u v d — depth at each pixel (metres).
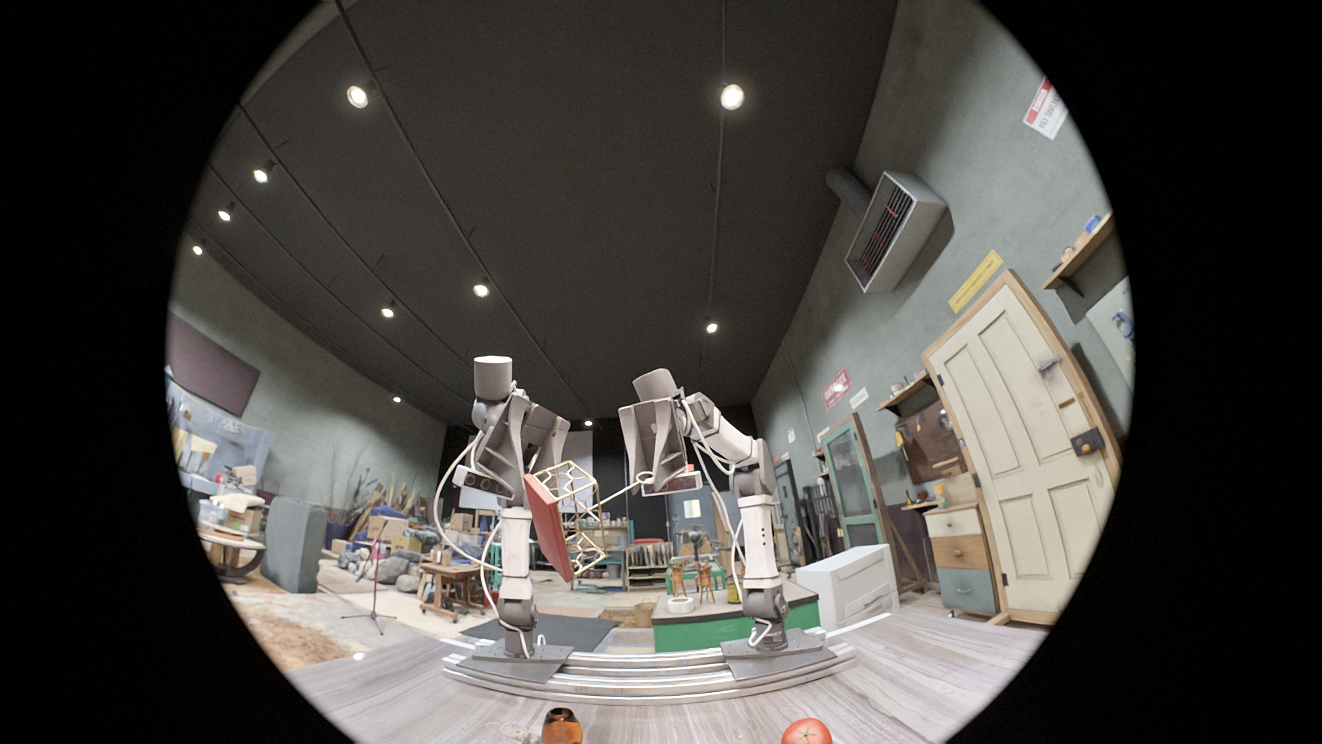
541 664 0.411
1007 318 1.043
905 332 2.449
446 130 2.160
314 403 4.479
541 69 1.877
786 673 0.342
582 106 2.227
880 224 2.170
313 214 2.408
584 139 2.515
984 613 0.909
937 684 0.187
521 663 0.403
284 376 3.782
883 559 1.638
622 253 3.849
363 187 2.383
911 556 2.182
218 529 1.186
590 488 7.980
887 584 1.523
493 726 0.235
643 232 3.580
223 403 2.368
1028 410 0.916
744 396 8.388
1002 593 0.834
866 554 1.641
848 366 3.598
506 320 4.827
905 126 1.781
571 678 0.375
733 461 0.625
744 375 7.210
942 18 0.895
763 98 2.187
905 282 2.350
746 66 1.936
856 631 0.455
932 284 2.001
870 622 0.476
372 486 5.716
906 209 1.950
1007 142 0.939
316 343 4.658
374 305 4.057
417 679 0.300
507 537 0.527
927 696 0.176
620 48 1.803
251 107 1.051
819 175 2.874
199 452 1.693
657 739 0.241
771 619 0.441
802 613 0.915
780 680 0.338
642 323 5.190
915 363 2.339
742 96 1.743
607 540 5.418
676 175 2.935
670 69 1.984
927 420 2.167
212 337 2.230
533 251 3.672
